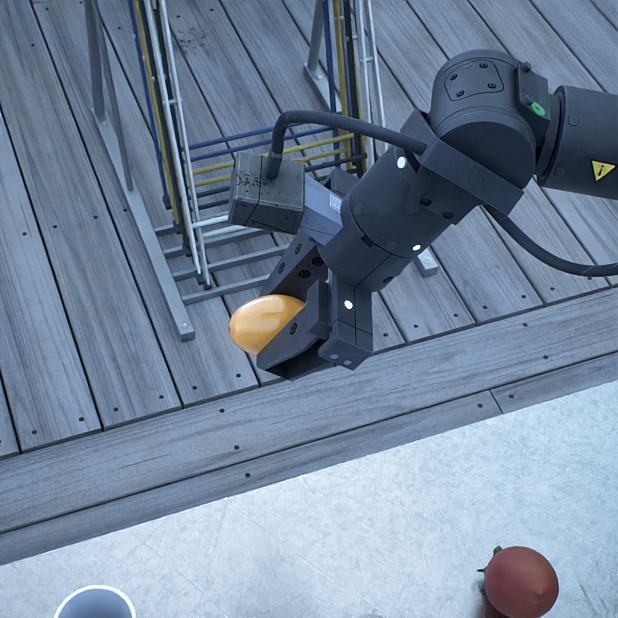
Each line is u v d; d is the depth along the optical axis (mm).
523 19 2975
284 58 2849
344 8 2261
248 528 1033
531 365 2259
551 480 1072
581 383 2234
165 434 2136
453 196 674
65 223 2473
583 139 655
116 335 2282
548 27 2955
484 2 3018
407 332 2304
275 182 713
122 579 998
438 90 681
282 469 2094
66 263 2400
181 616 978
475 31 2938
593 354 2280
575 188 676
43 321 2301
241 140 2655
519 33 2937
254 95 2757
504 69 672
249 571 1006
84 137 2649
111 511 2031
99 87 2580
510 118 642
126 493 2056
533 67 2850
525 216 2520
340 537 1029
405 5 3001
